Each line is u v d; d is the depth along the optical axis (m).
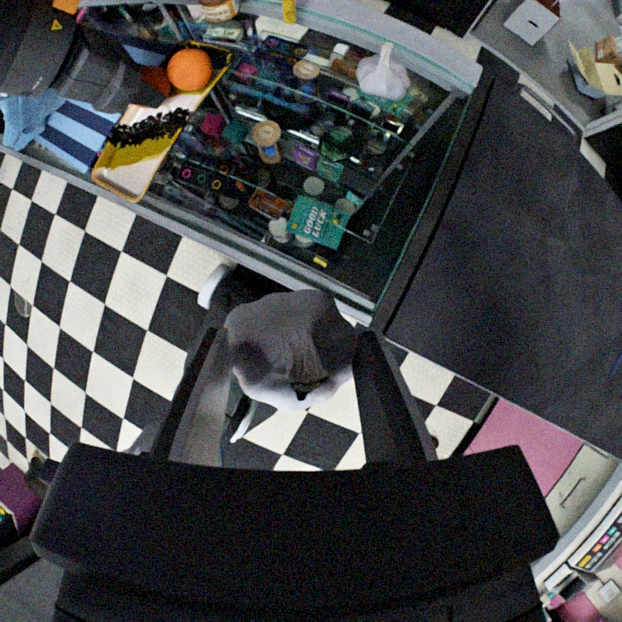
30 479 1.212
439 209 0.284
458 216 0.284
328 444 1.361
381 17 0.242
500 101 0.259
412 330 0.304
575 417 0.325
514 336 0.304
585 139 1.078
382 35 0.249
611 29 0.820
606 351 0.308
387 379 0.079
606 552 0.381
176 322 1.273
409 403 0.070
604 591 0.363
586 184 0.271
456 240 0.289
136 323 1.276
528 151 0.268
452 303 0.299
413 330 0.304
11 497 1.205
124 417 1.357
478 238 0.288
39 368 1.327
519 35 0.977
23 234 1.201
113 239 1.214
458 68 0.253
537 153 0.268
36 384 1.346
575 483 0.601
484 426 1.227
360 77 0.239
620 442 0.341
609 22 0.800
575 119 1.063
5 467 1.505
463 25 0.921
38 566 0.120
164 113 0.262
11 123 0.230
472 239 0.288
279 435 1.355
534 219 0.282
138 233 1.211
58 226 1.199
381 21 0.244
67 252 1.222
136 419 1.357
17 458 1.470
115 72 0.160
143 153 0.269
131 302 1.261
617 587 0.323
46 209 1.182
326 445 1.362
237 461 1.383
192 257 1.229
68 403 1.357
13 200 1.165
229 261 1.231
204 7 0.212
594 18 0.828
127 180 0.274
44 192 1.166
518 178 0.275
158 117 0.262
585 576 0.388
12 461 1.482
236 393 0.656
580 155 0.264
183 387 0.071
